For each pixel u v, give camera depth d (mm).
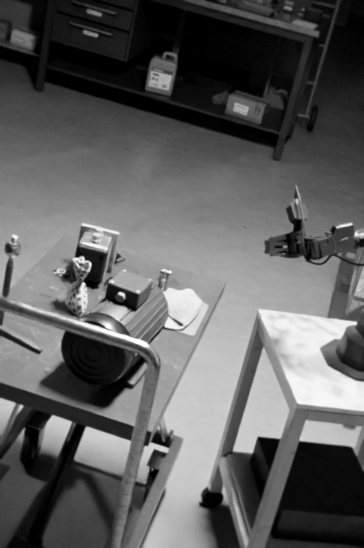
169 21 8457
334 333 2754
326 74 9367
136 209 5173
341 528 2673
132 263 2759
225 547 2913
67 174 5413
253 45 9852
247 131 6995
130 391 2157
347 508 2686
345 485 2780
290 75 8979
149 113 6852
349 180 6477
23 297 2437
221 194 5680
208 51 9124
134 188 5450
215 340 4055
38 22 7165
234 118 6518
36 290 2485
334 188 6252
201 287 2718
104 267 2544
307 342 2667
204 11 6255
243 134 6904
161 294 2267
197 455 3296
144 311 2171
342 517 2655
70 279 2583
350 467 2867
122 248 4681
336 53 10448
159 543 2864
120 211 5098
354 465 2881
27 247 4458
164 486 2812
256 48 9749
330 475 2807
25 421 2930
